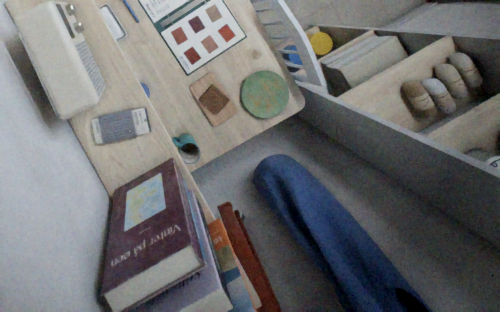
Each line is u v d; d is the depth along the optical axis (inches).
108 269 15.45
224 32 44.47
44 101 20.87
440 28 61.24
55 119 21.01
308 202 32.88
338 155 44.26
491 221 24.62
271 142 55.18
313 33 68.44
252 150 55.88
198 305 14.57
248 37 44.90
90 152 22.70
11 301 10.47
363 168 40.02
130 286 14.31
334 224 30.09
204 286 15.07
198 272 15.96
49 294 12.24
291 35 42.10
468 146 27.44
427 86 38.82
